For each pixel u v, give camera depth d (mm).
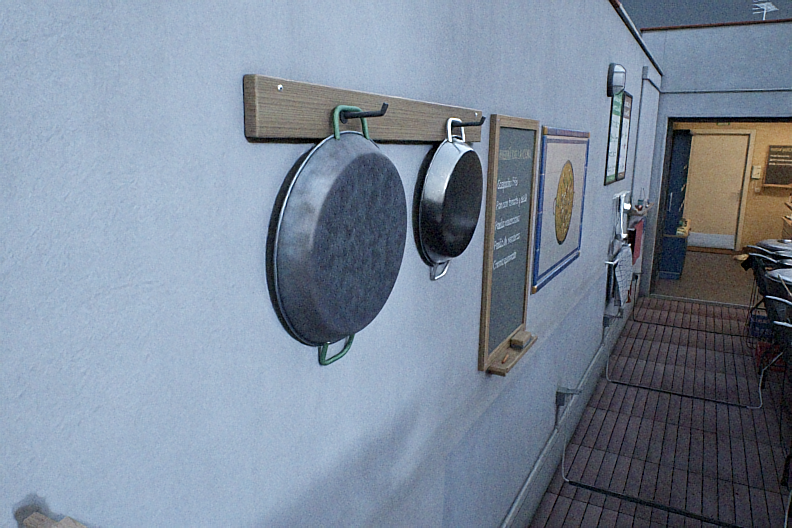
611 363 5024
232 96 802
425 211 1323
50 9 573
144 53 672
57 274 610
